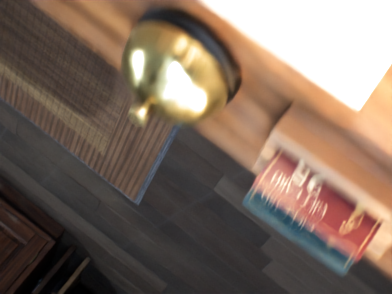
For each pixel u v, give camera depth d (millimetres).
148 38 690
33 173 3794
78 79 3002
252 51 684
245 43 682
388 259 778
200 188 3060
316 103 684
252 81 710
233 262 3309
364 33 601
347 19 601
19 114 3467
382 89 631
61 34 2861
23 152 3700
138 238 3646
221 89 697
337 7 548
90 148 3310
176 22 691
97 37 795
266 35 660
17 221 3937
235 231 3132
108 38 786
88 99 3059
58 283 4417
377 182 681
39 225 4004
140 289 4023
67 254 4084
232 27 678
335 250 703
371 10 583
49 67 3058
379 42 599
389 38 592
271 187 682
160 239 3532
